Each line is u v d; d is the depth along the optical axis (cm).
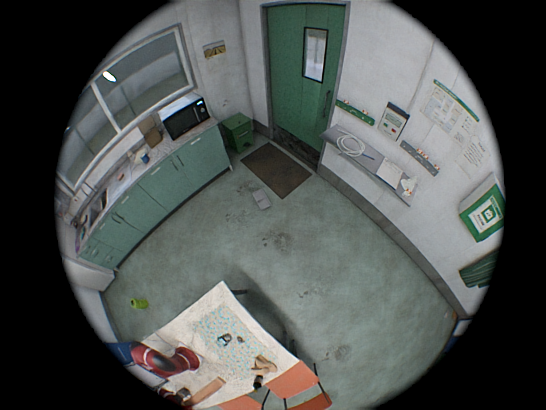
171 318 132.1
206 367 61.8
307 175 226.9
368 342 117.5
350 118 130.4
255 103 226.7
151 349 41.7
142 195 138.4
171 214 199.1
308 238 184.0
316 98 149.9
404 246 163.6
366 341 118.6
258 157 245.5
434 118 66.5
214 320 81.4
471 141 46.9
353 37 69.6
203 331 76.5
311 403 48.9
